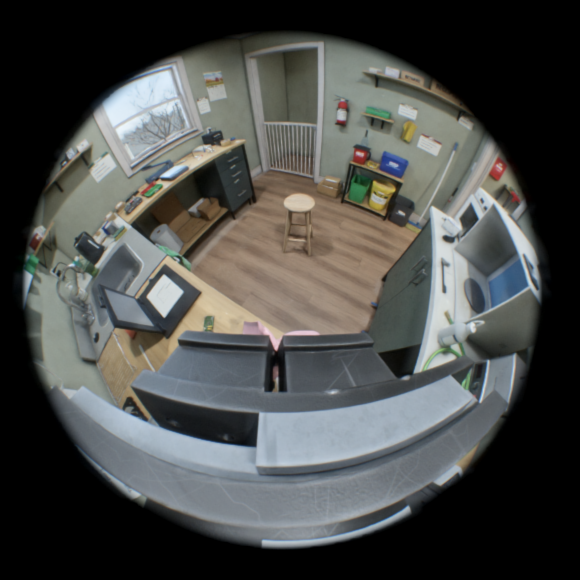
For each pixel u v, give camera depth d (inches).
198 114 42.90
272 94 61.36
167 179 39.52
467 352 13.54
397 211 64.95
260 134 75.19
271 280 61.29
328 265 62.55
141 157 37.35
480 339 12.50
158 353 17.18
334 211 76.72
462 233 20.58
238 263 65.88
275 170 101.37
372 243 66.36
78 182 20.11
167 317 18.76
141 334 18.39
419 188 55.76
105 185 30.74
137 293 21.92
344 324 52.12
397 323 28.62
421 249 30.03
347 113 45.52
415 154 44.08
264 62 37.30
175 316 18.76
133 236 28.87
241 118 61.25
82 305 19.11
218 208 69.27
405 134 38.65
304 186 88.72
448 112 17.63
